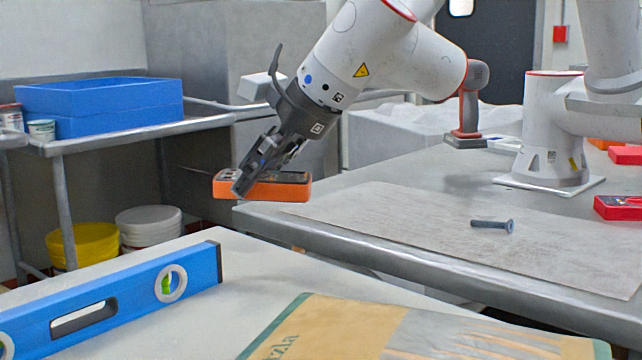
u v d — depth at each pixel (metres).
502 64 4.476
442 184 1.179
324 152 3.136
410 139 2.487
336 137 4.268
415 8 0.814
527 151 1.135
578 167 1.103
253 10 2.618
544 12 4.095
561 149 1.097
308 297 0.676
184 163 2.950
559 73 1.088
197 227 3.439
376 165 1.358
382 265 0.850
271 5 2.693
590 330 0.659
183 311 0.716
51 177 2.742
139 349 0.631
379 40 0.652
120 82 2.762
